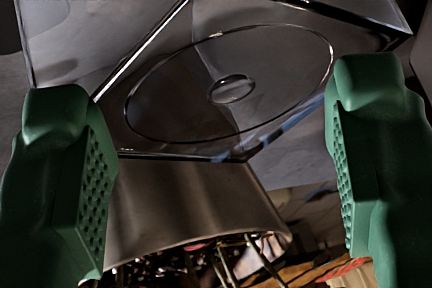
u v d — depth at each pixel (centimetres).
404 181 13.4
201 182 27.4
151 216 26.2
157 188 26.9
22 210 14.2
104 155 16.3
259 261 33.8
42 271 13.0
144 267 32.0
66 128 14.9
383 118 14.5
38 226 13.6
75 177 14.4
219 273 32.6
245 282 181.5
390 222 12.7
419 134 14.1
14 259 13.2
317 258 35.8
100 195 15.7
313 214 409.0
